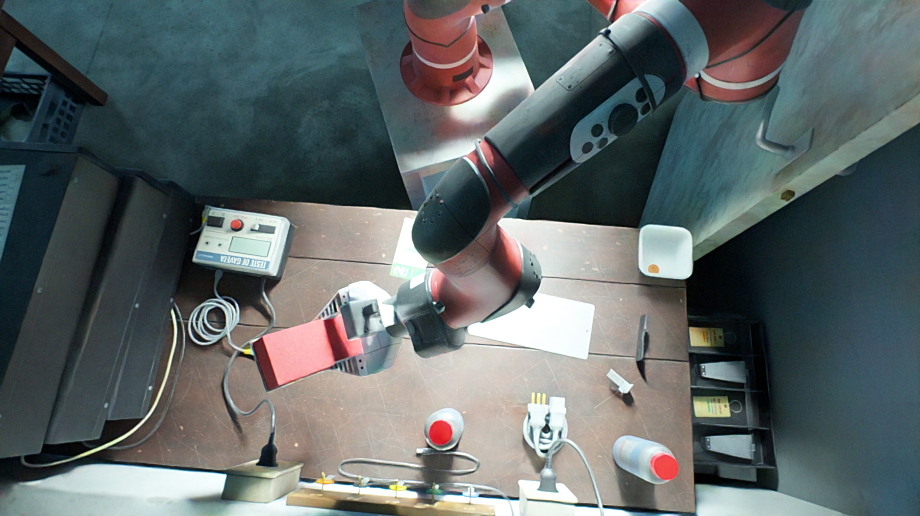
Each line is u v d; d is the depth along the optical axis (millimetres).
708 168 1224
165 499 665
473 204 466
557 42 2072
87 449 853
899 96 574
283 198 1870
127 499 663
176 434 860
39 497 664
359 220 974
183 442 857
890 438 888
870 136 624
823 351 1079
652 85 450
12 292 635
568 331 910
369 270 945
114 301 759
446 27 851
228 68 2036
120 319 776
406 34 1119
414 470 844
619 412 871
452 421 721
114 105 1986
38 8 2122
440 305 583
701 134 1420
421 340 607
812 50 870
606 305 926
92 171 719
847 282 1024
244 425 865
